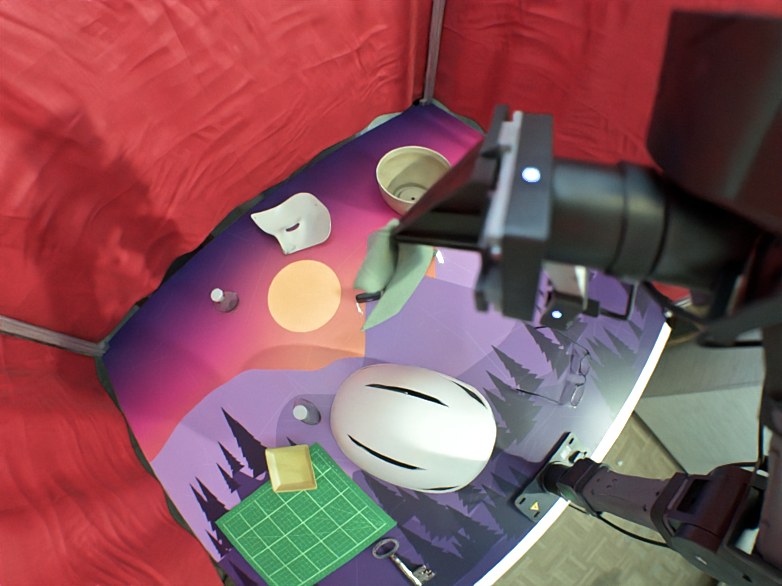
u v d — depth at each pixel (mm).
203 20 293
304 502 465
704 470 846
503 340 572
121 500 342
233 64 389
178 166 477
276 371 554
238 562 413
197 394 533
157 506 416
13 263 291
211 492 464
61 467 287
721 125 51
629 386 526
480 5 472
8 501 177
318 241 630
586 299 183
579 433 500
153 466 473
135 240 507
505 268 120
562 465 448
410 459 362
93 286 469
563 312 178
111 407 491
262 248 646
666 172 81
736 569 89
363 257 635
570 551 958
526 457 490
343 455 501
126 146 358
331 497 470
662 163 79
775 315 57
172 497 452
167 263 625
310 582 404
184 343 570
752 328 66
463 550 429
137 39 253
